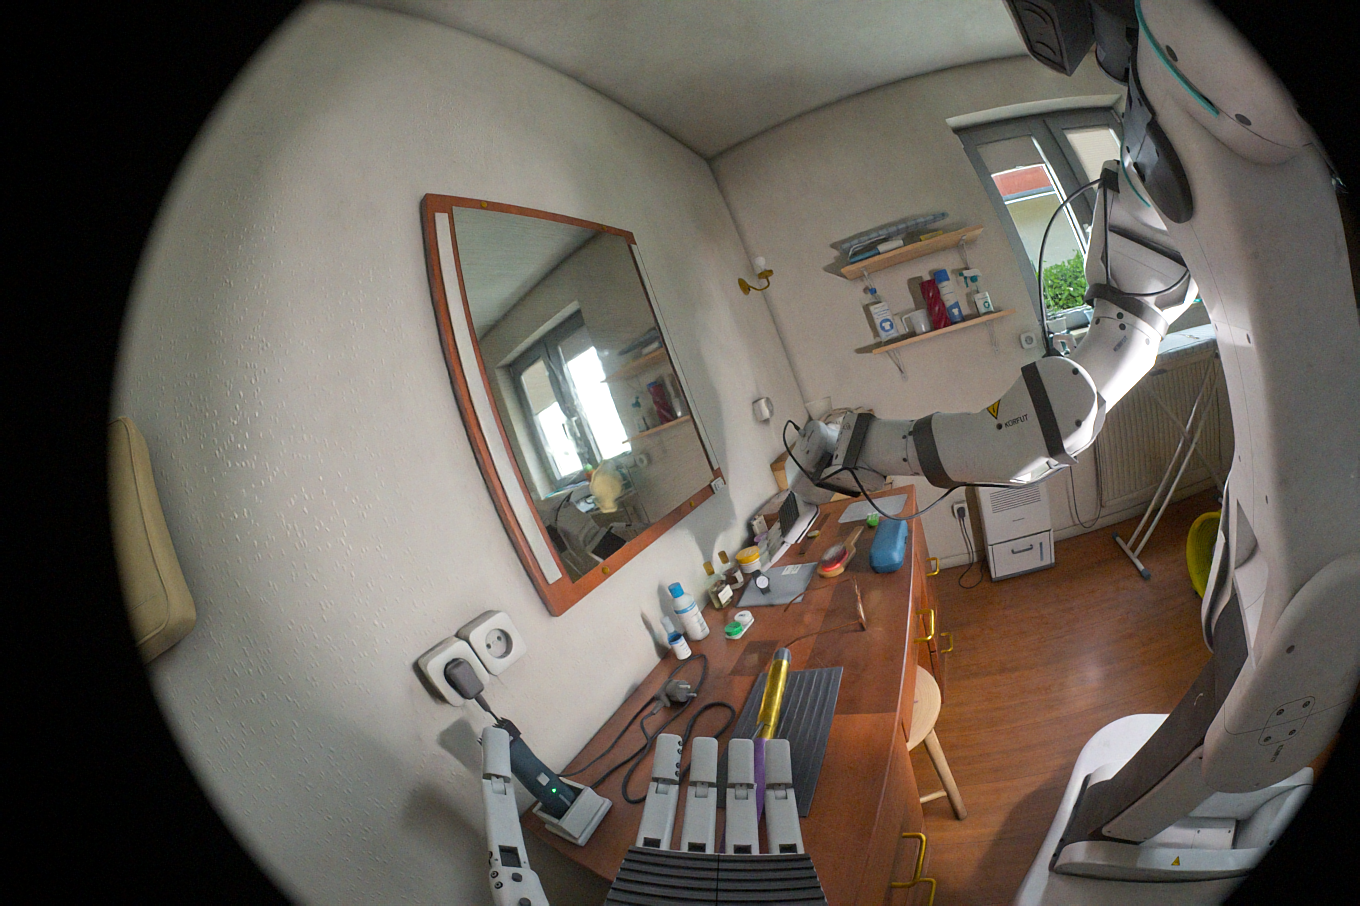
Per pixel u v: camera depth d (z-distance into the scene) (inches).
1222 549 7.33
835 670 19.52
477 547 17.18
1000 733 32.64
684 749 16.74
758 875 3.44
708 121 51.48
